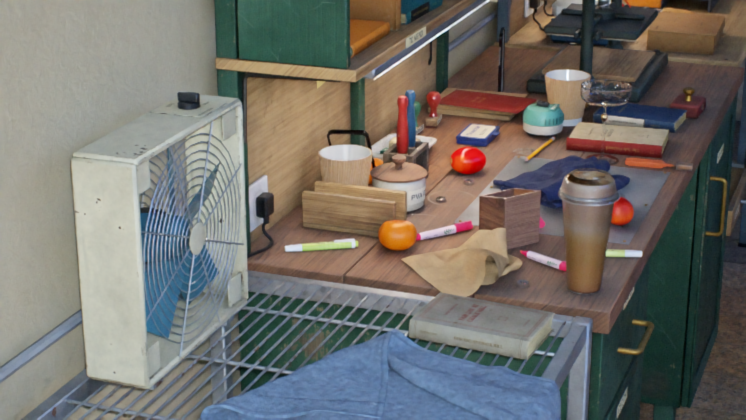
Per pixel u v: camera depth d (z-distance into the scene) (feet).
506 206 8.608
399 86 11.044
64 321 7.123
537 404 6.780
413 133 9.789
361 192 9.070
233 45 8.153
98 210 6.646
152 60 7.750
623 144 10.402
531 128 10.779
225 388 8.643
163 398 8.329
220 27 8.146
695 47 13.225
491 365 7.262
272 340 8.734
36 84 6.744
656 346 12.103
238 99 7.459
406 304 8.054
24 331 6.890
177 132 6.905
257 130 8.712
